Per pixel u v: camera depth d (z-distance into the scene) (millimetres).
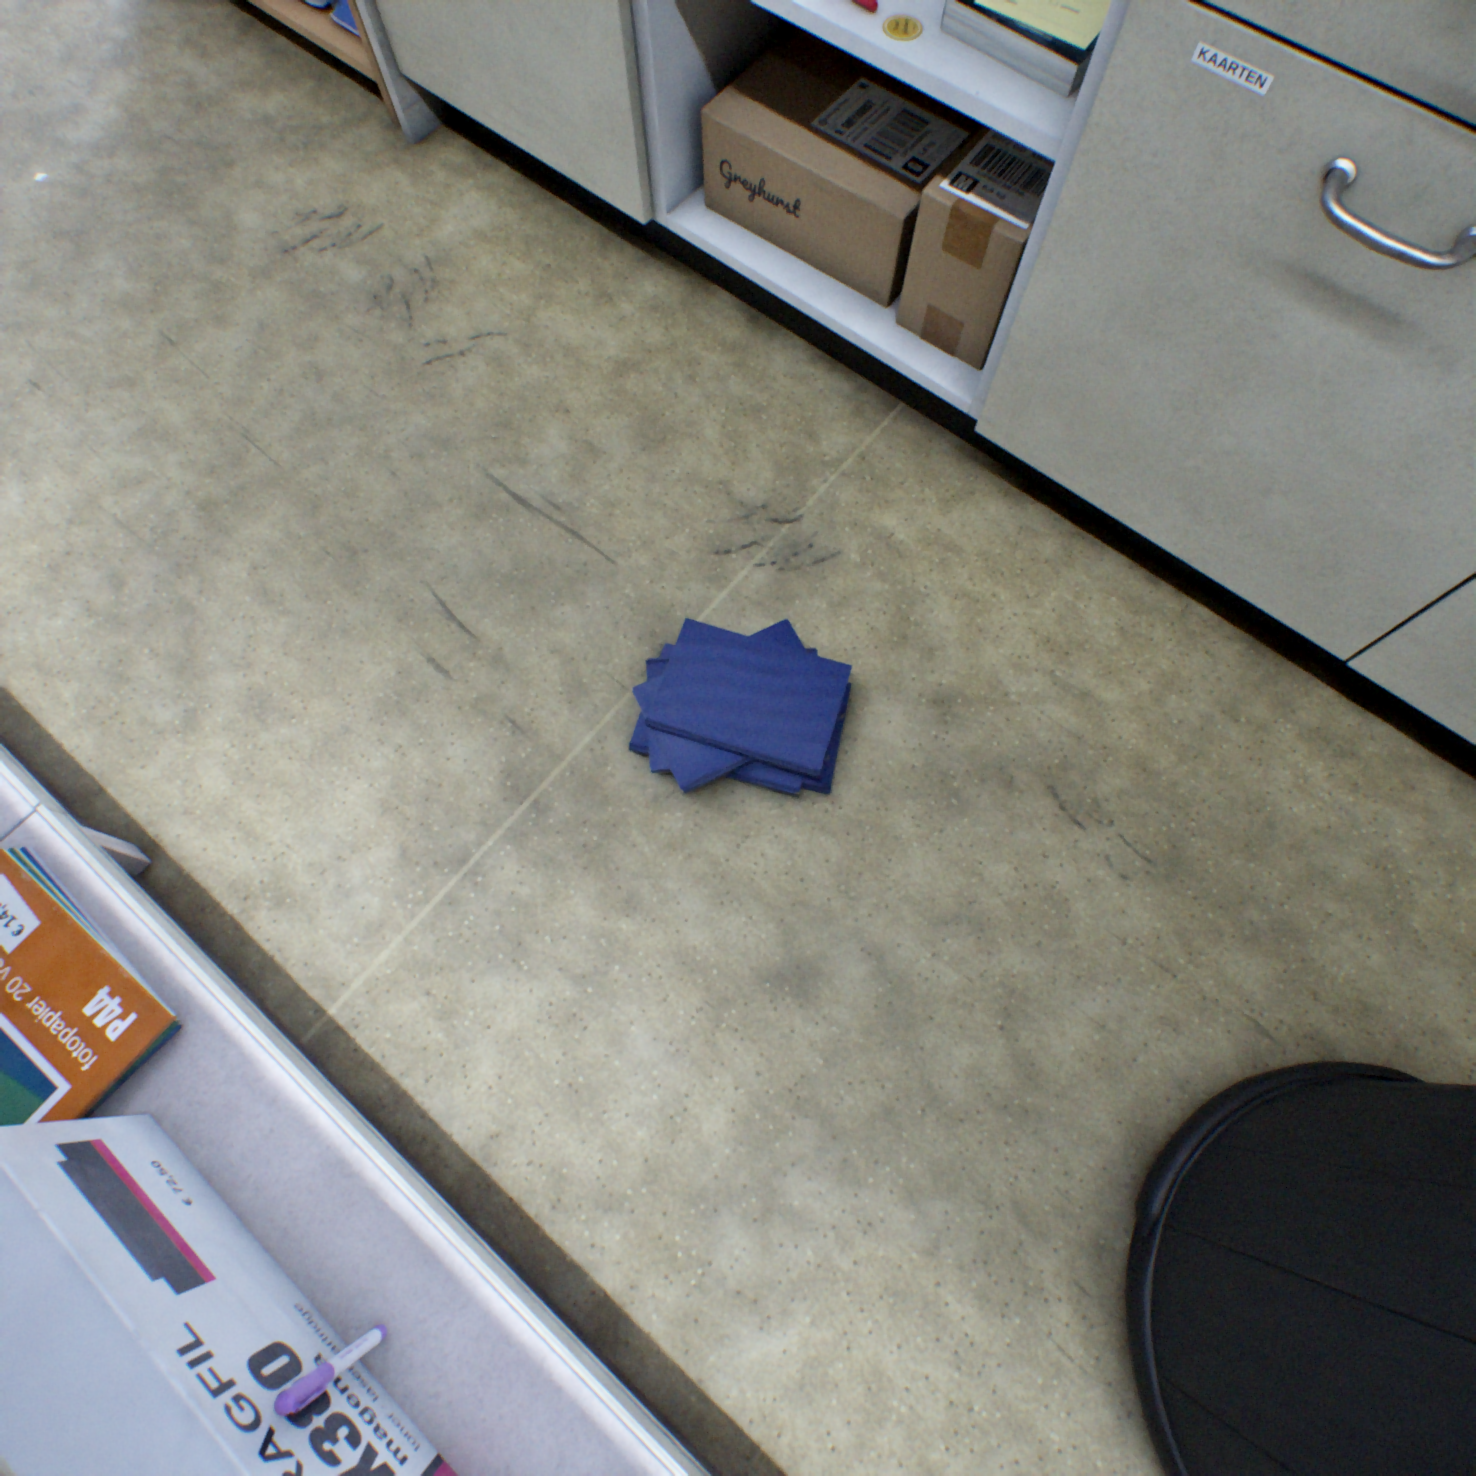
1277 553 848
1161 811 936
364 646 1003
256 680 987
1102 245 733
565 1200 803
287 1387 545
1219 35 574
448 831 926
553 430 1111
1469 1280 454
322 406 1124
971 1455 737
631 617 1017
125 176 1270
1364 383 677
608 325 1173
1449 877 912
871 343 1027
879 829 928
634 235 1232
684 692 925
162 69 1353
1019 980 873
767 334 1168
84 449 1099
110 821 929
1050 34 728
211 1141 675
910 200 940
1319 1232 573
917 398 1104
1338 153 579
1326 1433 509
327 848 919
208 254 1217
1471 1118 558
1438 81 521
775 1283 780
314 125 1310
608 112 999
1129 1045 852
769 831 927
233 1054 697
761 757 899
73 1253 505
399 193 1260
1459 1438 423
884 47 762
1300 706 980
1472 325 602
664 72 952
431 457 1096
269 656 998
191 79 1345
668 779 947
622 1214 799
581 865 913
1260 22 555
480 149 1292
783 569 1040
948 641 1007
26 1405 478
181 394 1130
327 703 977
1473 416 644
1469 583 743
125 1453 471
